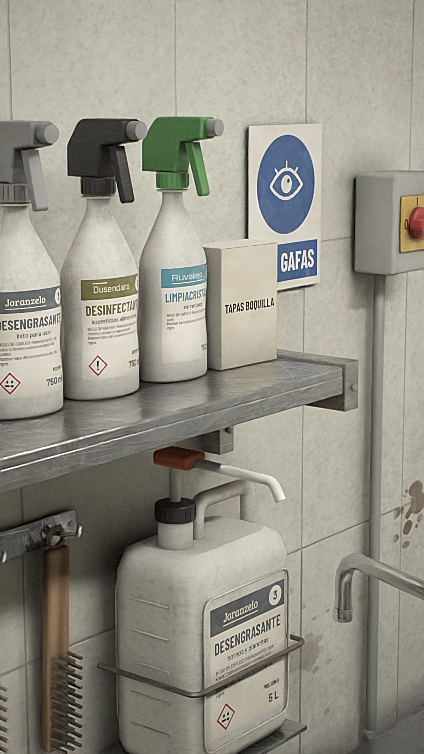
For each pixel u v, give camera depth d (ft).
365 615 6.777
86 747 5.339
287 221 5.891
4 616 4.928
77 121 4.924
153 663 5.148
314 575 6.397
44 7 4.745
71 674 5.072
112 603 5.358
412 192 6.232
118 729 5.470
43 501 5.011
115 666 5.414
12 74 4.670
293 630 6.319
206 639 5.070
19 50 4.682
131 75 5.106
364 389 6.541
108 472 5.255
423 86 6.629
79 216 4.985
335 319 6.292
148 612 5.126
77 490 5.138
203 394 4.687
